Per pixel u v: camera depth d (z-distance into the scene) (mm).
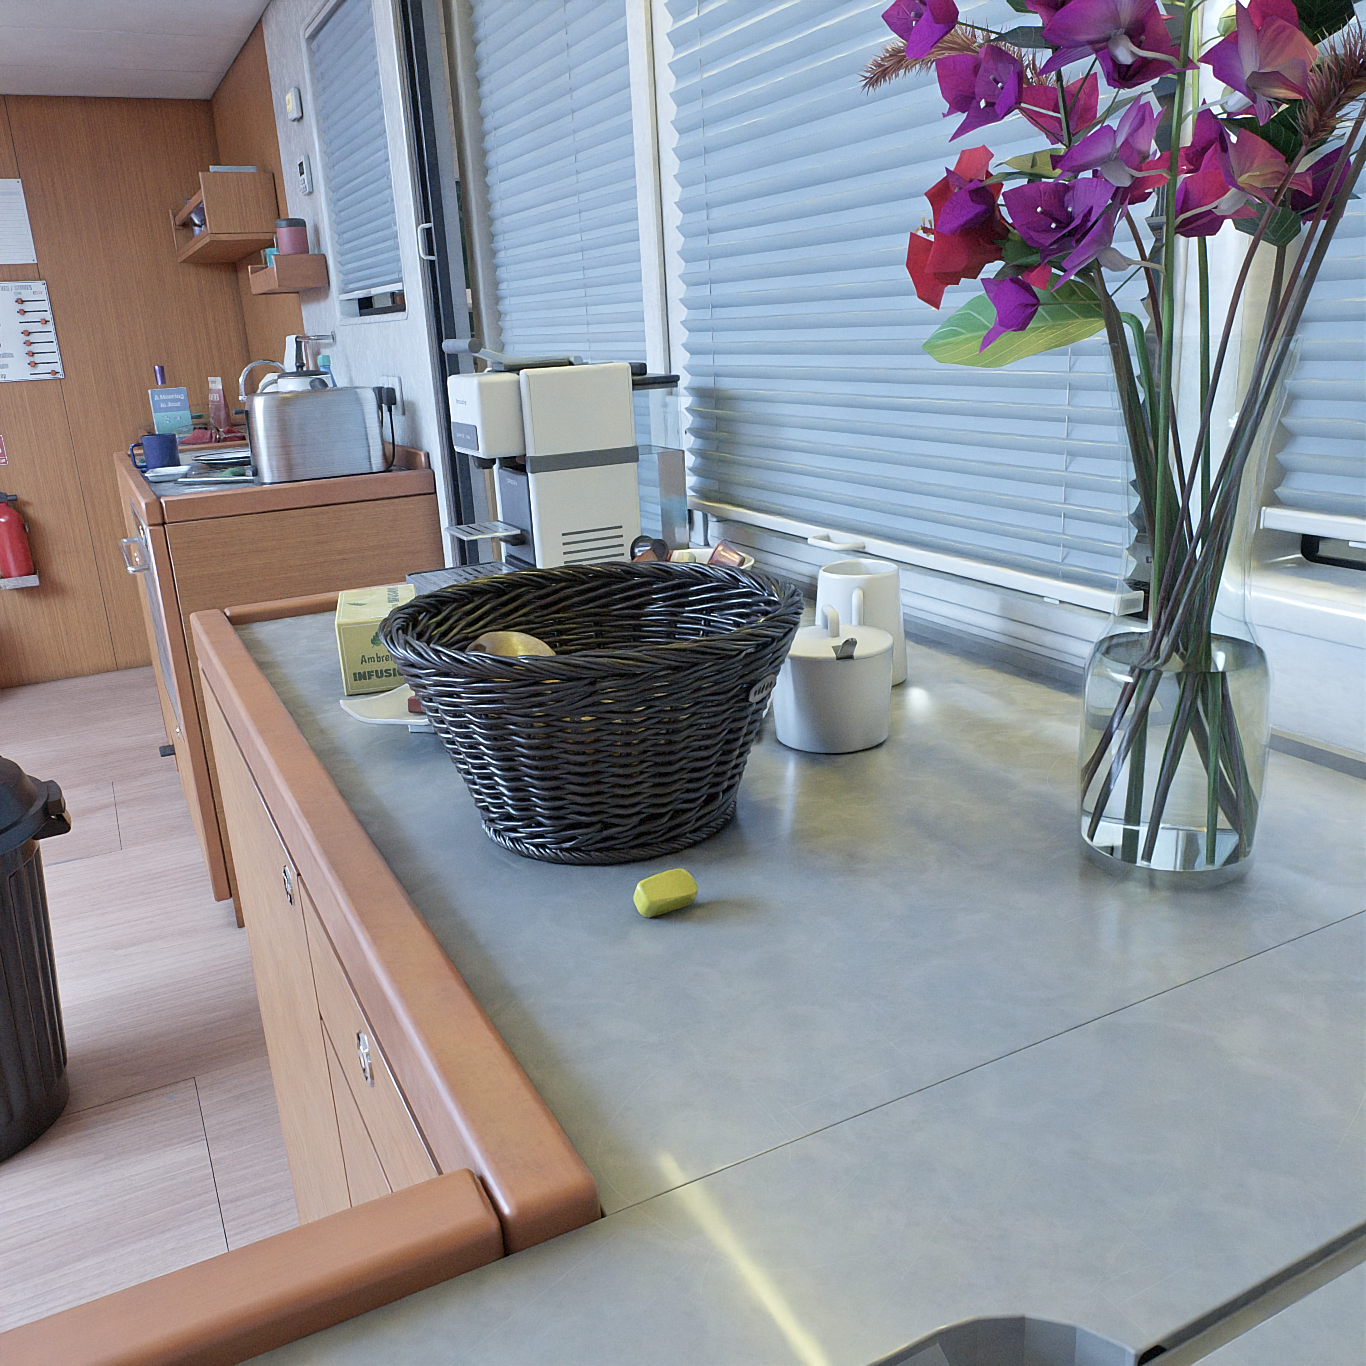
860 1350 349
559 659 591
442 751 868
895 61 790
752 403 1281
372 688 1016
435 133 2285
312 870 693
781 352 1209
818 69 1059
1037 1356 361
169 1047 2144
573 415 1229
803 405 1195
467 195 2334
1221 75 450
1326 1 522
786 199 1150
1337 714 748
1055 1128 438
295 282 3080
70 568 4520
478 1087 456
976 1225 394
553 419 1220
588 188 1905
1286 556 823
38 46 3466
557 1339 359
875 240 1044
